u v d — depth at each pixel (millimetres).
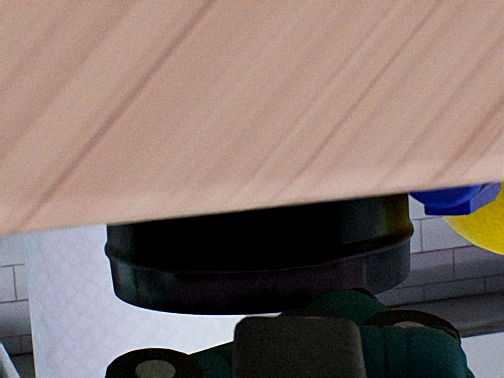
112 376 221
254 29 98
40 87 95
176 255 296
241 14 98
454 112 103
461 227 334
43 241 691
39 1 94
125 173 97
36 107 95
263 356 137
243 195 100
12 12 94
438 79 103
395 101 102
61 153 96
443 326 261
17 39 94
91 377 690
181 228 294
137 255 303
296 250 291
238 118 99
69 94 95
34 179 95
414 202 2848
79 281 681
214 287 293
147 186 98
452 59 103
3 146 95
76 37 95
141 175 97
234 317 718
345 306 269
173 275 297
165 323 684
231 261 291
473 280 2907
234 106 99
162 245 297
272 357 137
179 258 295
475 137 104
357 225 297
